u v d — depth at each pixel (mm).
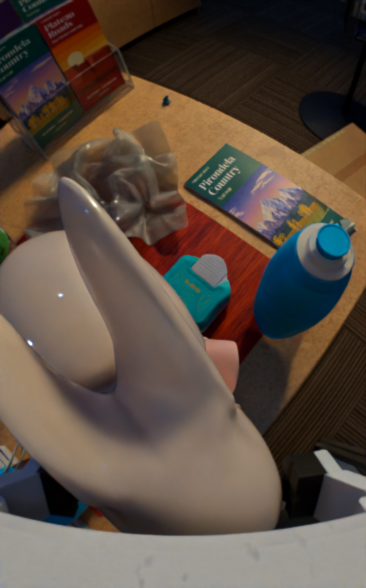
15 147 589
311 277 260
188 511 75
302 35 1761
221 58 1699
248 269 472
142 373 85
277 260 300
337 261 248
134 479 77
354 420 1120
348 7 830
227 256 480
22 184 557
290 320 318
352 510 76
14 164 575
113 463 78
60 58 453
